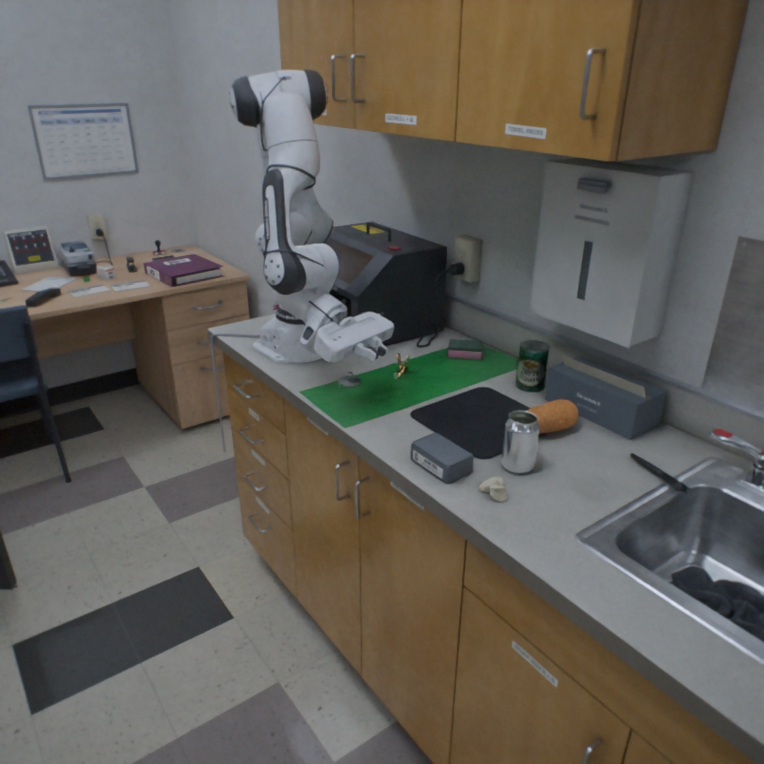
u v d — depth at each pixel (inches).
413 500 52.53
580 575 40.37
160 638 80.70
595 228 54.04
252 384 74.57
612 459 52.36
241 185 117.19
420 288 72.91
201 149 127.62
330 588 71.50
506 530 44.27
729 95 47.21
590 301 56.36
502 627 47.14
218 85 114.24
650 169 51.80
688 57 42.92
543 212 57.98
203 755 67.00
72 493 108.06
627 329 54.06
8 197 118.12
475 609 49.38
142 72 123.62
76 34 115.27
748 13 44.86
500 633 47.54
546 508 46.50
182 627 82.29
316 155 55.14
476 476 50.12
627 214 51.32
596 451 53.44
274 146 54.24
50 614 84.18
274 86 55.15
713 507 49.40
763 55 44.78
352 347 55.27
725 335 52.03
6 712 71.39
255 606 85.54
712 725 32.47
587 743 42.77
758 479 47.71
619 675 38.73
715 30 43.57
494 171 67.41
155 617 83.78
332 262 56.70
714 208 50.17
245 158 113.09
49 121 117.51
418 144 75.83
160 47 123.89
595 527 44.34
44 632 81.50
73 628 82.09
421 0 51.77
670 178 49.08
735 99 46.95
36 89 114.72
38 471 113.91
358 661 70.45
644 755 38.77
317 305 56.68
